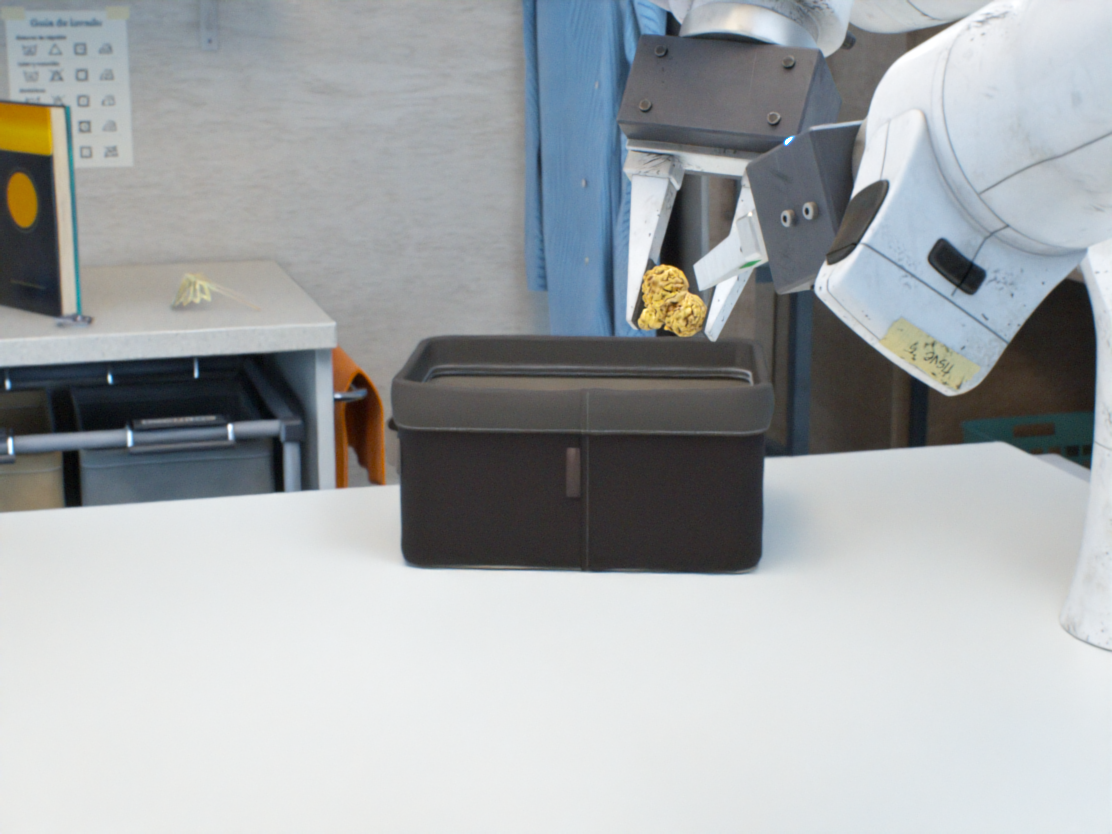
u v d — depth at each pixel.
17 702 1.269
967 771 1.161
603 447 1.515
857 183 0.653
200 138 2.528
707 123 0.884
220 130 2.533
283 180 2.570
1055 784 1.143
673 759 1.179
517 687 1.296
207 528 1.663
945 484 1.806
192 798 1.123
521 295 2.700
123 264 2.535
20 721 1.237
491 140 2.639
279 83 2.541
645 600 1.475
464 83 2.612
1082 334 4.517
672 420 1.502
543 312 2.714
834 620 1.430
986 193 0.617
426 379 1.665
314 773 1.158
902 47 4.255
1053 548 1.608
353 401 2.458
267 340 2.108
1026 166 0.602
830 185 0.685
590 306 2.374
